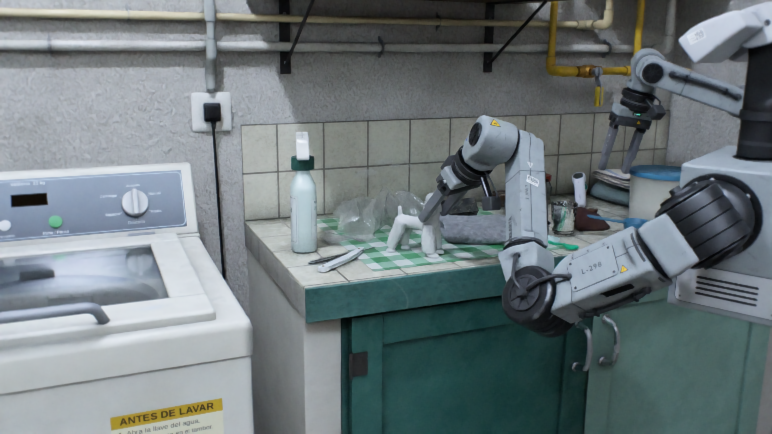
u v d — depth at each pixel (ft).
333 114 5.555
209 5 4.875
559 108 6.349
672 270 3.019
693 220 2.961
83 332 3.135
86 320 3.196
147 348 3.193
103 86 4.882
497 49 5.882
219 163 5.298
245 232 5.437
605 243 3.273
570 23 6.113
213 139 5.161
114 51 4.861
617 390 5.172
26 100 4.721
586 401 5.046
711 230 2.937
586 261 3.304
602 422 5.147
